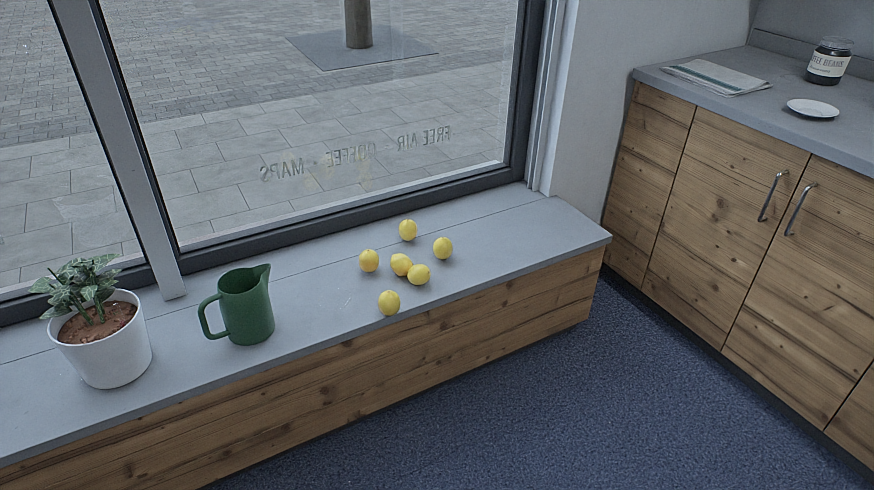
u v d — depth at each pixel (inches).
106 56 47.09
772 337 67.42
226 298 52.32
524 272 67.19
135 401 49.97
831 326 60.60
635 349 80.83
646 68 73.45
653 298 83.47
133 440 51.69
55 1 42.57
